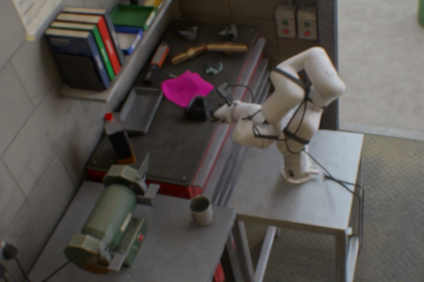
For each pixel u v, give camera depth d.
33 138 2.167
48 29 2.132
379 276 3.003
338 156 2.479
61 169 2.360
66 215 2.396
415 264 3.016
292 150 2.188
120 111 2.680
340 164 2.450
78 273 2.207
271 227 3.126
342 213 2.293
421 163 3.421
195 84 2.663
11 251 2.028
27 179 2.168
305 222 2.292
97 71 2.174
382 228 3.181
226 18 3.115
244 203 2.395
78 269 2.219
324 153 2.500
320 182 2.405
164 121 2.589
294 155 2.315
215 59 2.809
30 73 2.100
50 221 2.340
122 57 2.306
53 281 2.201
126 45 2.392
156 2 2.555
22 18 2.019
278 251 3.186
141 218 2.235
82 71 2.183
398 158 3.469
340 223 2.265
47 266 2.249
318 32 2.959
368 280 2.998
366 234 3.172
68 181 2.418
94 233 2.036
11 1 1.958
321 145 2.532
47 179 2.282
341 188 2.370
